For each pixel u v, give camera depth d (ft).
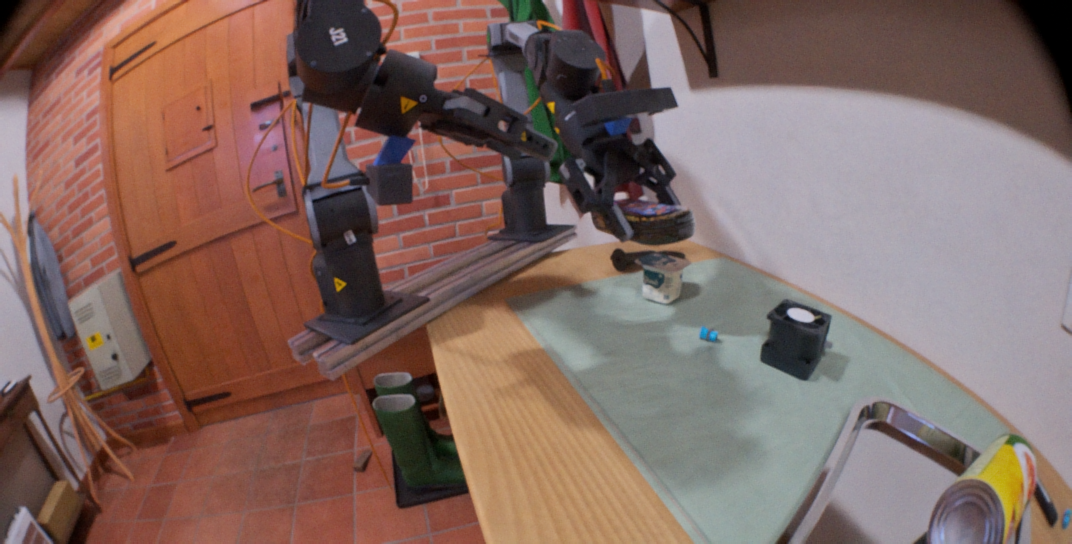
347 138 4.427
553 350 1.372
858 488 0.625
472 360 1.376
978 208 0.563
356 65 0.615
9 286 1.780
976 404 0.649
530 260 2.280
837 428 0.816
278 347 5.367
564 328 1.509
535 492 0.837
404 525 3.725
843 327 1.269
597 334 1.440
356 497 4.087
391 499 4.057
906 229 0.972
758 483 0.739
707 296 1.649
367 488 4.216
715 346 1.274
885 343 1.111
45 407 2.718
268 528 3.586
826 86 1.090
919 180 0.824
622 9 2.202
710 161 2.087
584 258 2.284
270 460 4.659
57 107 1.672
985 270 0.600
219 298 4.714
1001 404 0.553
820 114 1.203
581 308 1.655
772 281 1.753
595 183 1.363
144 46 2.321
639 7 1.731
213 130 3.631
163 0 2.026
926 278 0.924
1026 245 0.351
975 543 0.247
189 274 4.370
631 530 0.711
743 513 0.681
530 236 2.388
